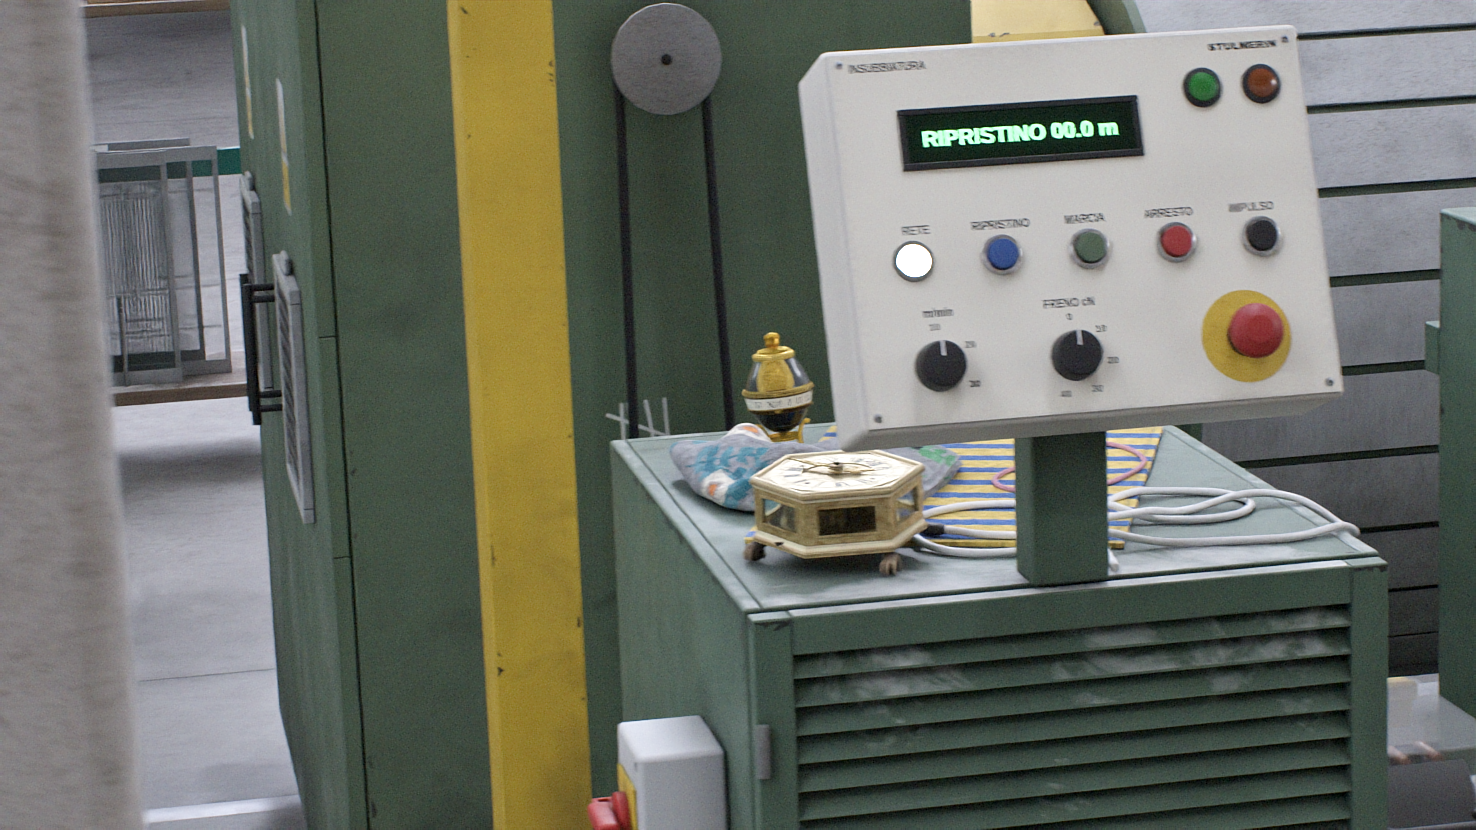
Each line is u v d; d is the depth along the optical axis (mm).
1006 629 2500
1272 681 2556
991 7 3996
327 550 3642
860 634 2478
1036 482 2493
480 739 3648
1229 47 2449
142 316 7157
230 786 5082
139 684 5645
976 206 2396
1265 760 2571
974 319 2383
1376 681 2568
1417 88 3885
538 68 3191
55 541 897
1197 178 2429
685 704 2769
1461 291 3280
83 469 896
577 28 3518
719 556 2645
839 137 2387
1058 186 2409
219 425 7710
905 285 2378
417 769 3640
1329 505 3877
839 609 2480
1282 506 2725
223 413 7843
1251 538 2605
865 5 3575
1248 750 2574
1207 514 2708
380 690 3615
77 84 882
